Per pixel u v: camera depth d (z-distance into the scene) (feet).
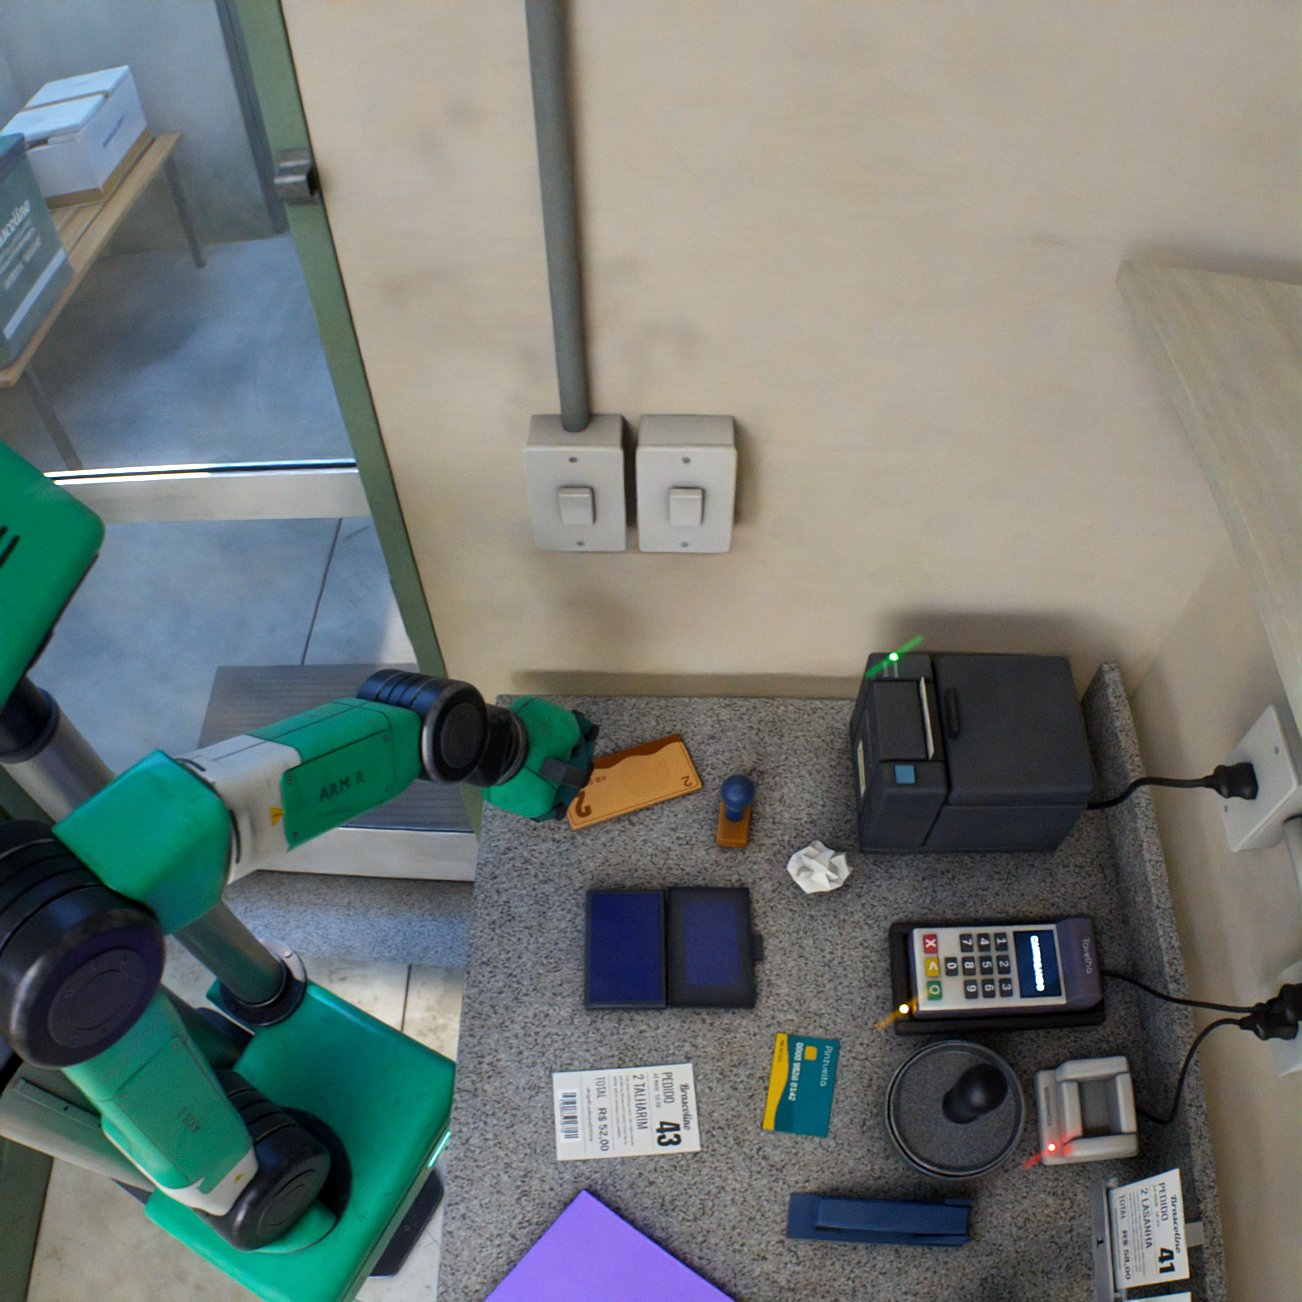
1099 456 2.701
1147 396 2.512
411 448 2.782
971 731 2.898
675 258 2.274
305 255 2.250
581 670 3.618
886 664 3.035
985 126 1.945
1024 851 3.099
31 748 1.821
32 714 1.803
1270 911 2.584
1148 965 2.771
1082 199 2.063
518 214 2.185
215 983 3.146
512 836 3.203
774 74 1.888
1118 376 2.468
